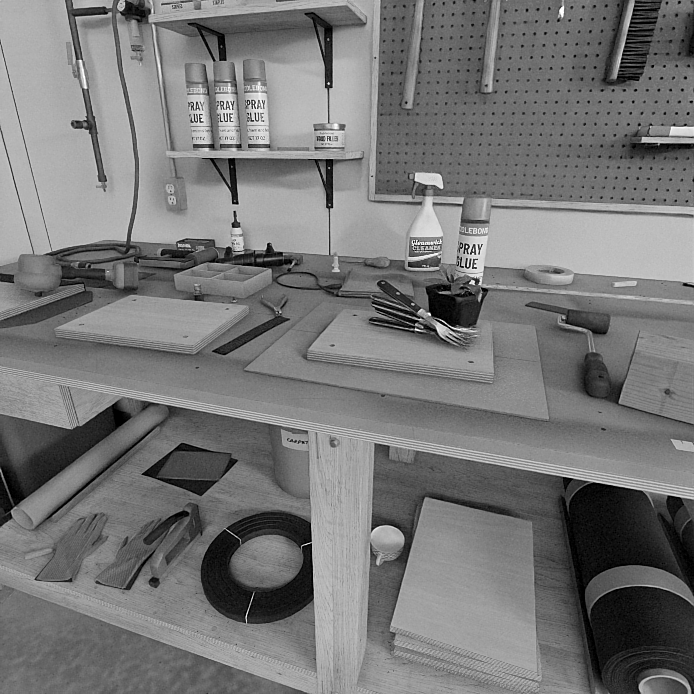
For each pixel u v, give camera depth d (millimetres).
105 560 1222
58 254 1451
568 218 1263
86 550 1237
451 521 1240
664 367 587
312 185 1438
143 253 1518
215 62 1254
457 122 1227
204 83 1304
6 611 1290
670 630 829
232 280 1147
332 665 931
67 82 1541
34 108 1619
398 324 833
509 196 1262
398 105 1252
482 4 1107
